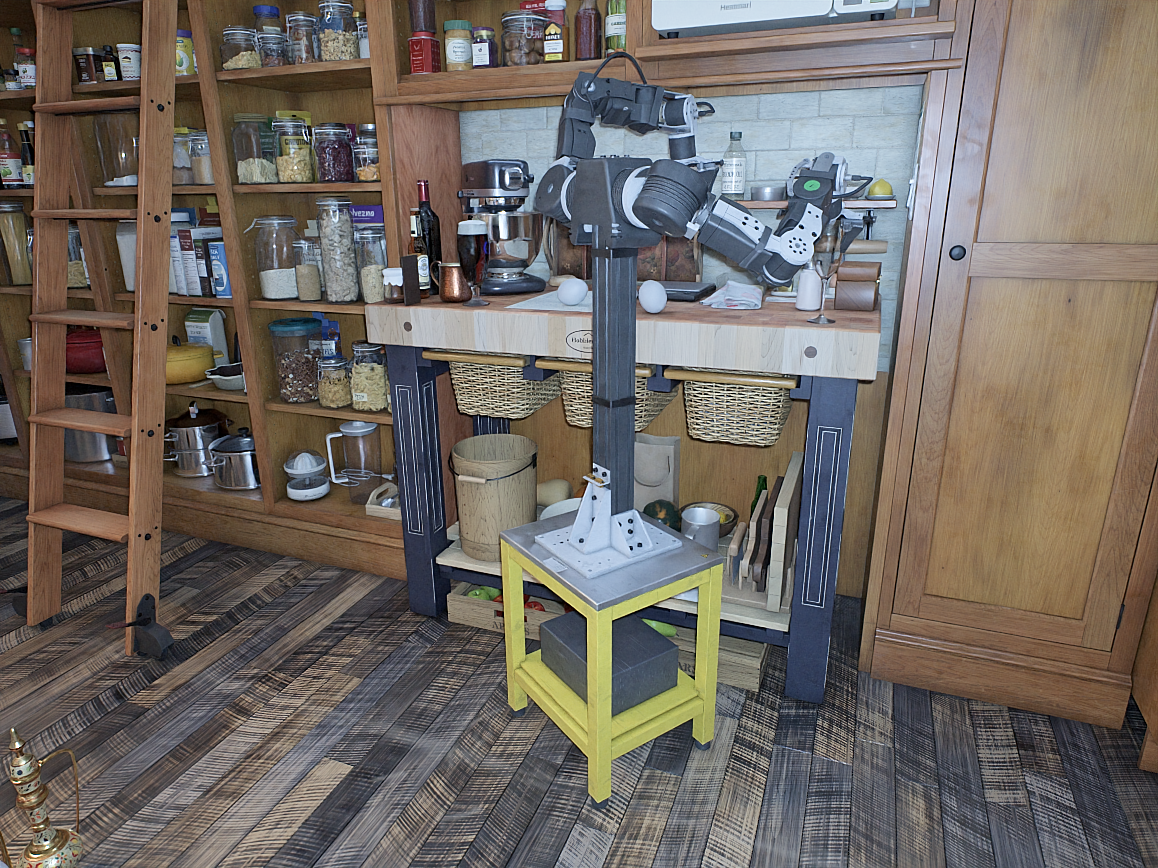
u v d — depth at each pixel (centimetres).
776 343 152.0
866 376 147.3
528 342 173.2
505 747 165.0
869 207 180.8
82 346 273.8
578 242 141.0
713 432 173.3
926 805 148.0
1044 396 156.4
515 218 193.4
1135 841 139.4
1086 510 159.7
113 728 172.6
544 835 142.4
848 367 148.1
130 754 164.5
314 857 138.4
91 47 230.5
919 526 173.1
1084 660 168.0
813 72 152.9
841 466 157.3
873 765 158.4
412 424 197.0
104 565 248.6
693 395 179.4
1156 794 149.9
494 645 201.9
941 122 148.6
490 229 193.8
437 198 219.3
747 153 197.9
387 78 190.6
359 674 190.6
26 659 198.8
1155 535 155.5
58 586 214.4
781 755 161.5
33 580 207.6
